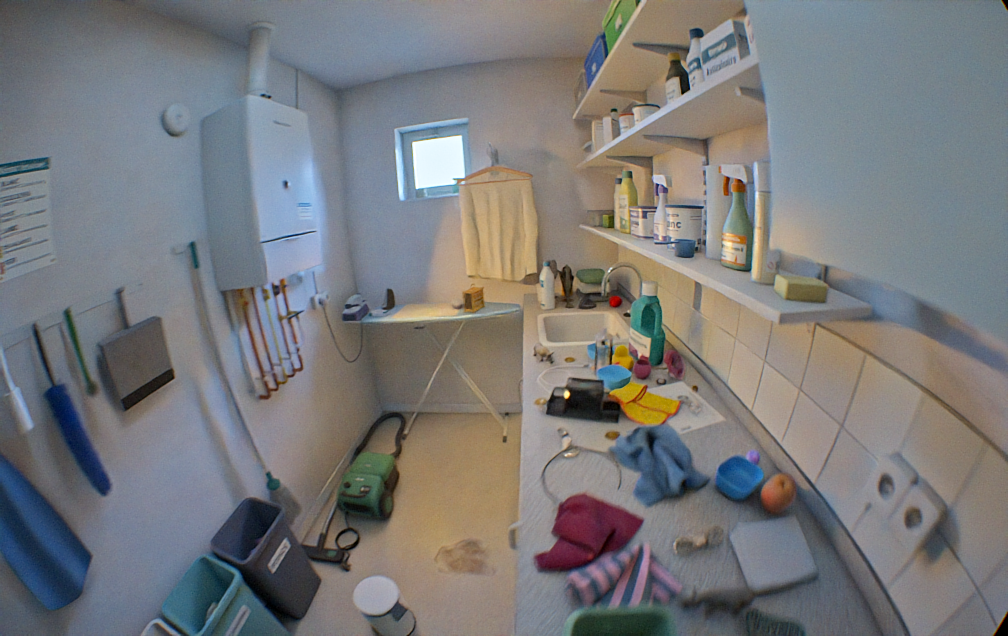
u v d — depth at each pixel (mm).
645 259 1579
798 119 188
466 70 1820
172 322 847
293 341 1406
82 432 401
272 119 994
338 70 1590
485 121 1917
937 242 75
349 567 1217
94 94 381
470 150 2137
